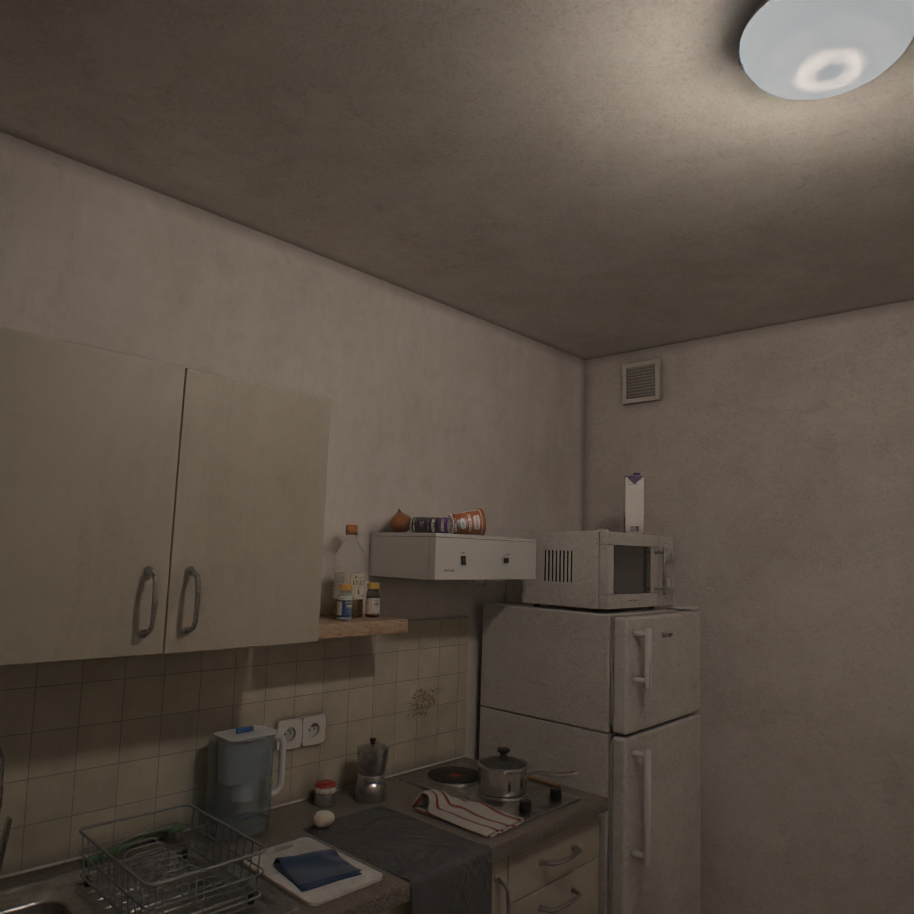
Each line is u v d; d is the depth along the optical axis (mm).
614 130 1531
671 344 3050
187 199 1898
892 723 2331
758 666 2649
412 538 2182
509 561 2359
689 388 2970
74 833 1602
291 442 1751
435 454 2568
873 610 2410
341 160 1687
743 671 2684
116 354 1451
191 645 1528
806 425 2633
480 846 1761
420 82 1394
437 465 2572
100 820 1646
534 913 1911
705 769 2737
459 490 2650
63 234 1681
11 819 1406
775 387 2727
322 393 2217
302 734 2053
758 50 1176
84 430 1396
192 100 1468
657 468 3028
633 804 2196
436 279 2413
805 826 2471
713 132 1523
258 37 1278
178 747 1797
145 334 1815
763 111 1443
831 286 2348
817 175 1675
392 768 2312
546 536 2520
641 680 2215
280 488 1720
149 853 1605
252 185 1816
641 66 1324
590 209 1889
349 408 2292
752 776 2615
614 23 1218
